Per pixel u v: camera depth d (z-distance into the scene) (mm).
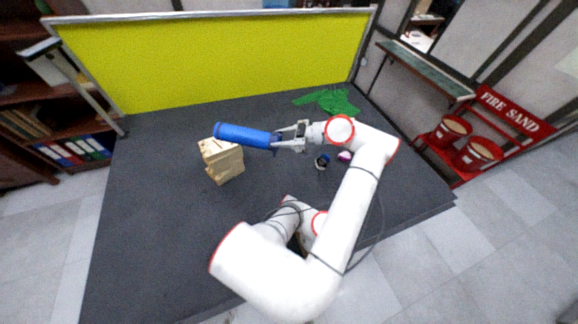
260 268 332
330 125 483
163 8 1393
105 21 886
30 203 1643
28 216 1577
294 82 1587
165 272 769
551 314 1445
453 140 1764
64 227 1551
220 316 1297
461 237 1772
